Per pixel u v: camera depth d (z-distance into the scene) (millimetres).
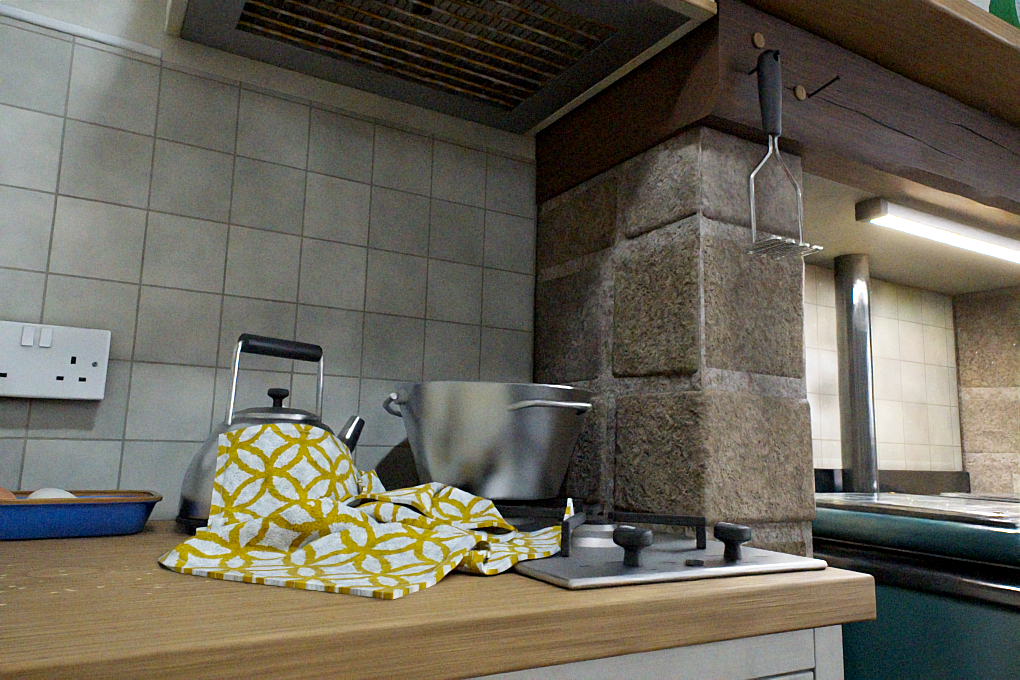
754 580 621
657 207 999
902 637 901
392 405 1100
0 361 834
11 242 881
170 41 1006
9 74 900
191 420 957
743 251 877
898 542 979
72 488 884
